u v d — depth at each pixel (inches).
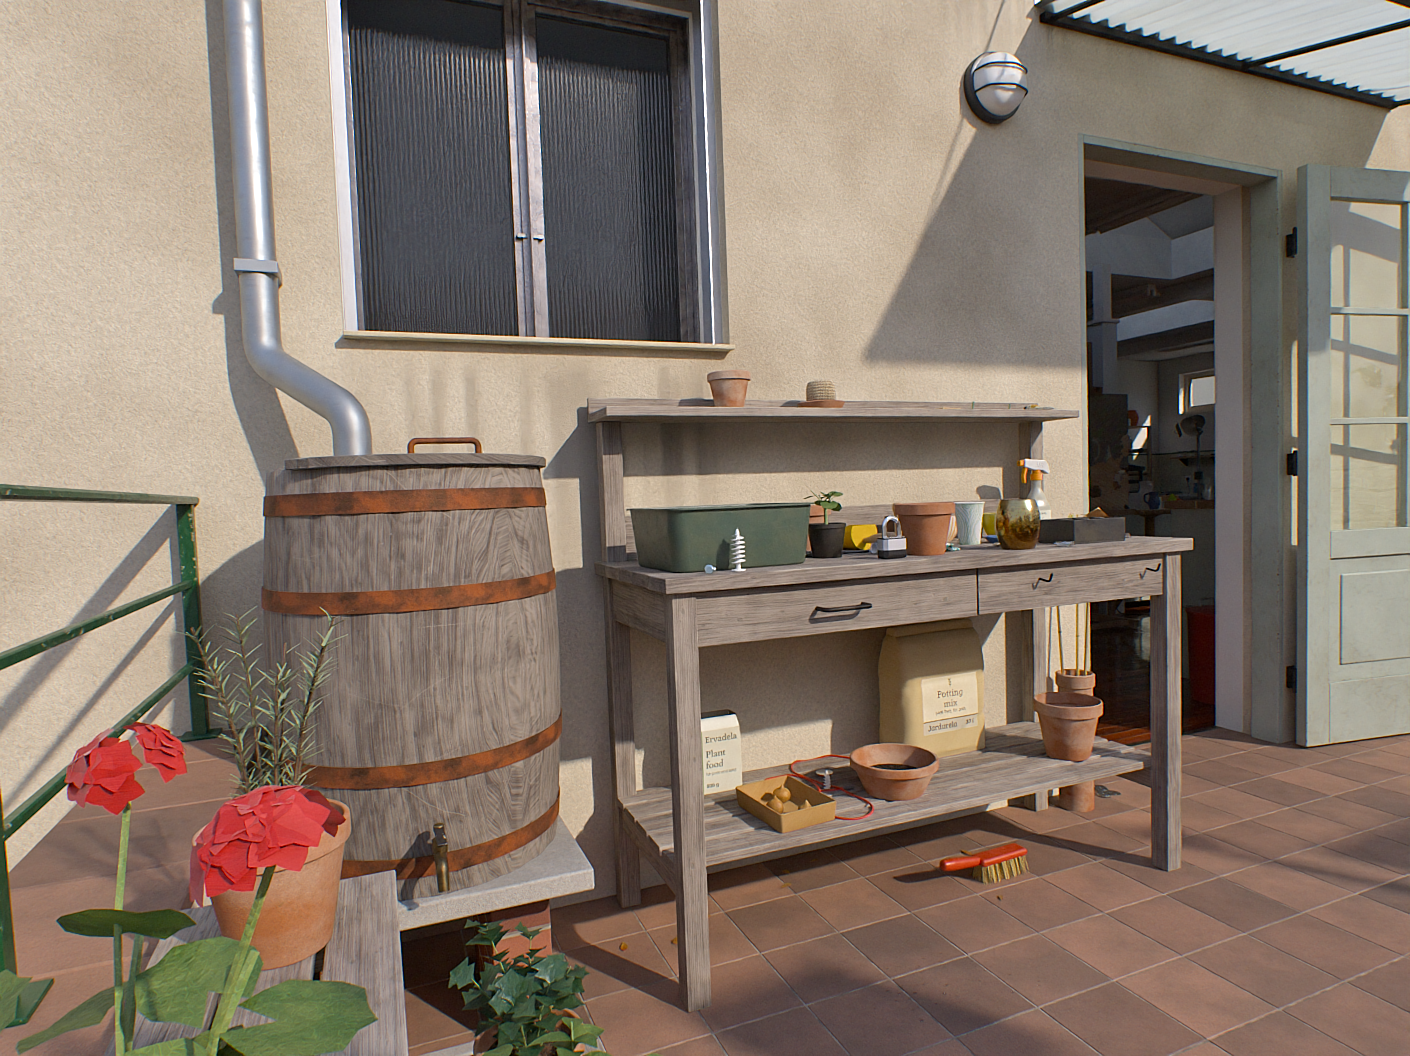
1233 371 123.63
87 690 64.35
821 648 89.54
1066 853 86.84
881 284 90.79
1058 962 67.07
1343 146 120.41
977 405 94.59
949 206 93.89
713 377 77.75
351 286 72.09
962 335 95.22
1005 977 65.32
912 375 92.78
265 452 68.50
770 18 84.57
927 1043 57.88
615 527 77.17
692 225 90.99
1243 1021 58.75
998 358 97.34
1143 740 123.35
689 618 61.23
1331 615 116.56
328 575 51.08
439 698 52.01
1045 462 93.88
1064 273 100.76
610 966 69.00
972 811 98.29
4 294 61.45
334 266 69.97
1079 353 102.14
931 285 93.33
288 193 68.44
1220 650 127.98
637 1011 62.79
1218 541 127.34
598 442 77.56
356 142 78.94
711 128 84.36
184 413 66.18
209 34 65.86
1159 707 81.74
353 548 51.01
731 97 83.24
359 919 33.46
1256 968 65.06
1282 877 79.66
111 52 63.42
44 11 61.71
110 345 64.12
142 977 13.54
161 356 65.44
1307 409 113.50
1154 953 67.77
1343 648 117.02
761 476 86.04
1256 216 118.12
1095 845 88.45
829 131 87.65
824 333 88.29
